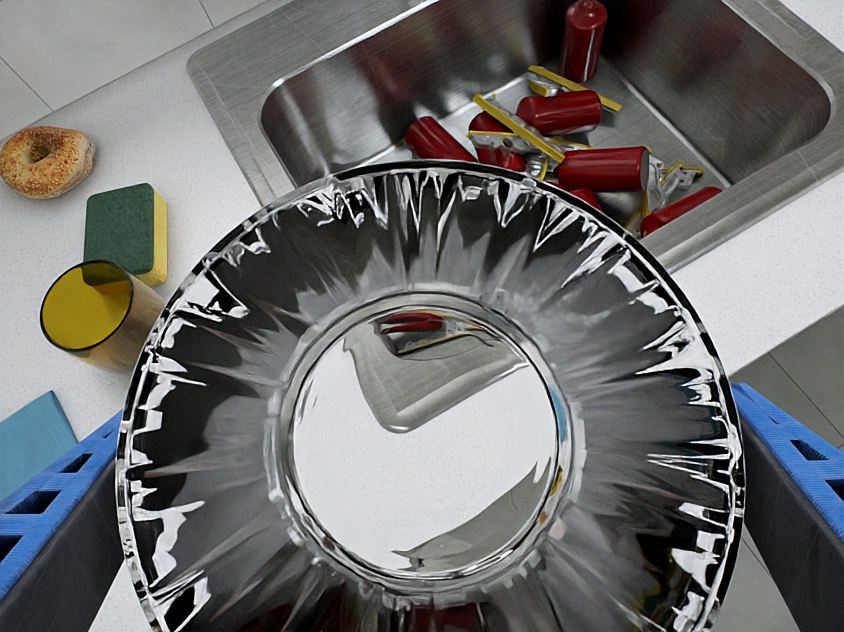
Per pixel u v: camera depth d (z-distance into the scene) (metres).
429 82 0.723
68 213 0.593
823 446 0.075
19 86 0.608
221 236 0.558
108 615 0.443
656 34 0.685
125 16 0.605
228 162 0.590
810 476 0.070
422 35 0.663
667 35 0.671
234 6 0.656
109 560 0.080
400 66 0.682
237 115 0.608
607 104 0.738
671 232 0.496
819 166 0.500
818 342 1.277
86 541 0.075
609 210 0.704
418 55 0.682
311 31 0.639
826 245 0.477
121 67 0.647
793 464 0.072
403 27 0.642
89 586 0.075
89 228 0.542
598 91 0.770
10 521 0.072
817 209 0.489
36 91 0.621
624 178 0.643
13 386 0.527
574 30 0.704
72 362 0.529
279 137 0.653
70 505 0.074
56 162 0.575
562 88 0.769
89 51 0.615
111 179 0.602
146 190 0.549
